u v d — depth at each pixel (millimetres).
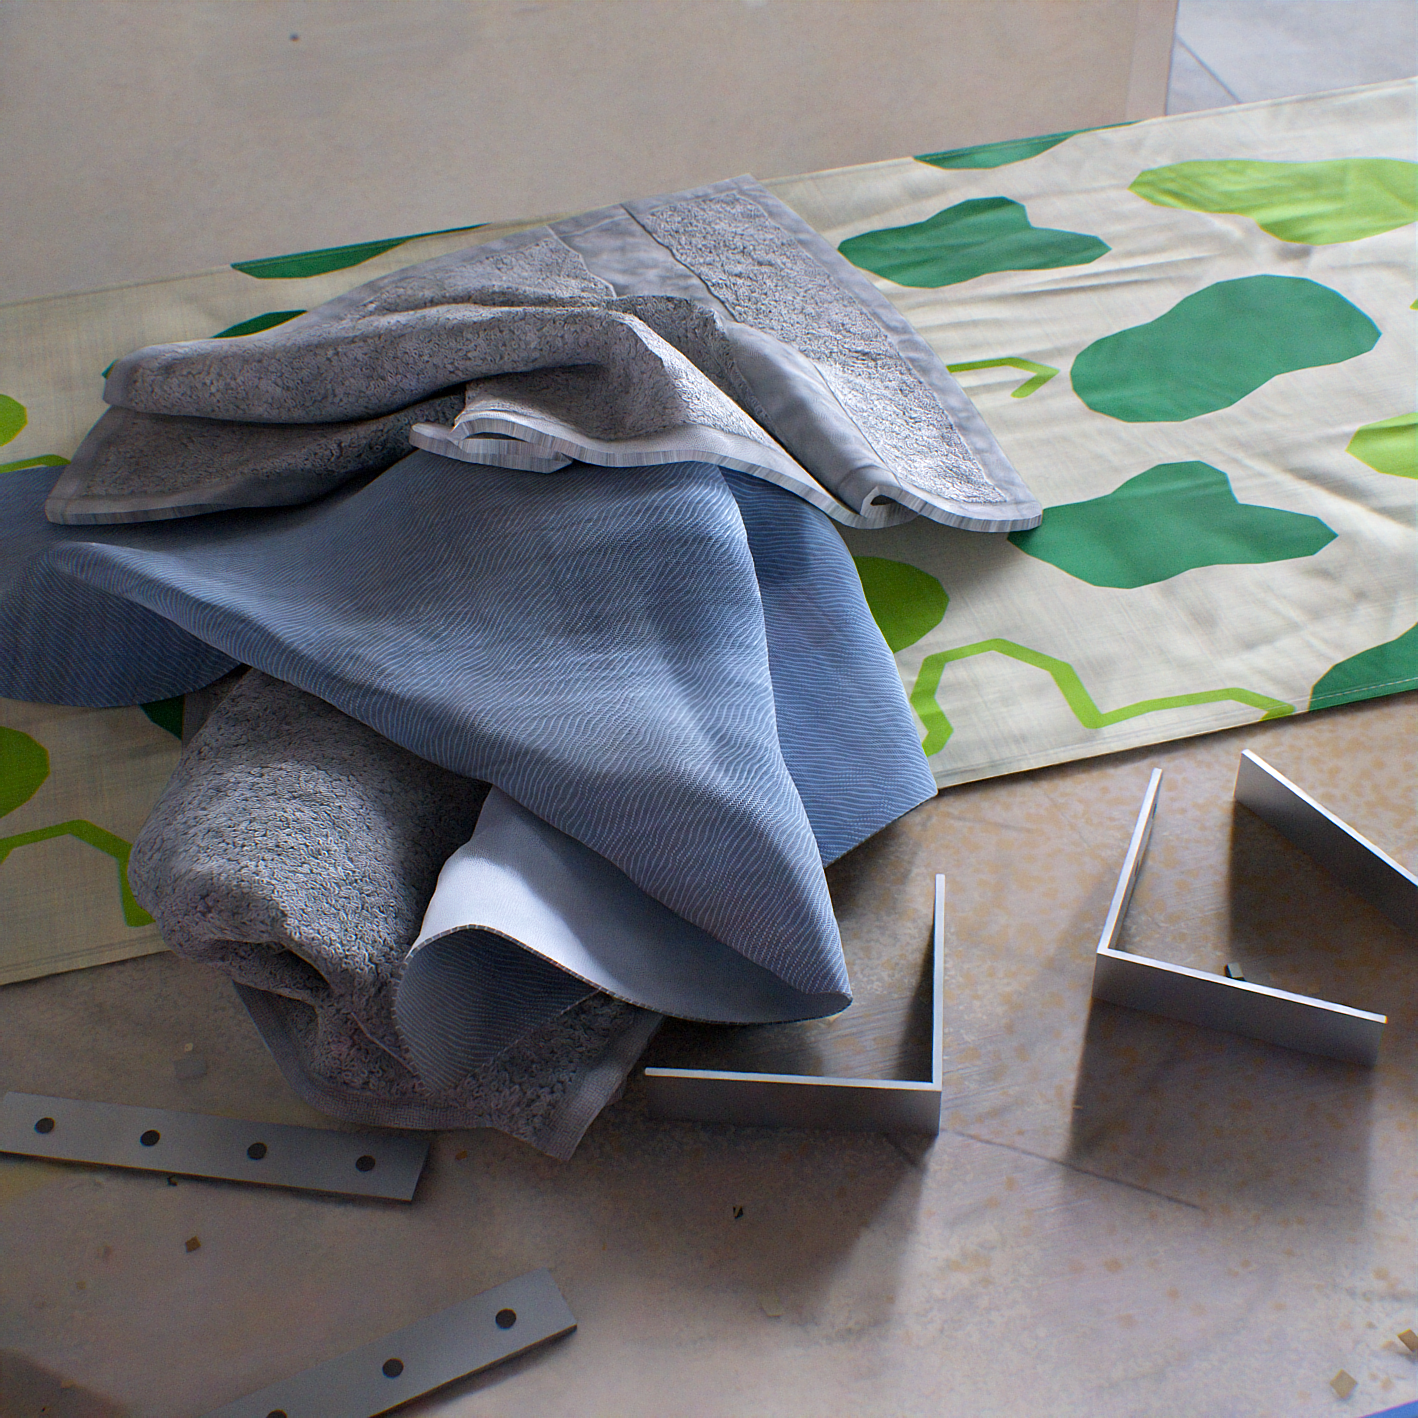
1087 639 616
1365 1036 498
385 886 507
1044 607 627
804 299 743
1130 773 578
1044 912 542
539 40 1931
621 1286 467
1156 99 2130
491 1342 456
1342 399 698
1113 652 611
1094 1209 478
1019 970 528
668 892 524
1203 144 823
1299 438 683
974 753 583
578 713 540
